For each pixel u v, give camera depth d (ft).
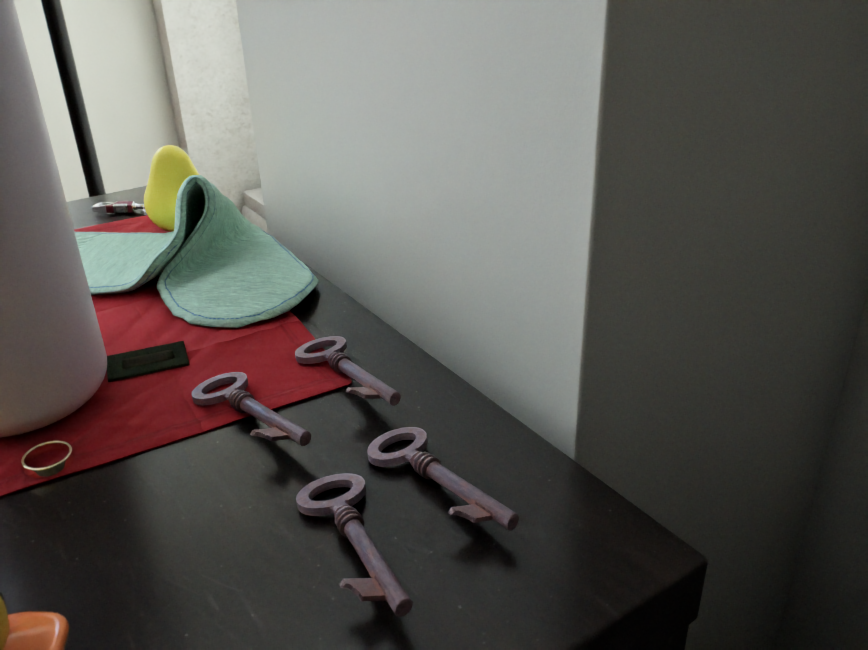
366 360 1.355
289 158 1.883
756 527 1.792
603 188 1.068
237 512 1.028
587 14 0.981
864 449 1.764
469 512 0.959
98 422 1.208
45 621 0.706
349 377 1.300
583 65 1.012
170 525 1.010
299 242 1.985
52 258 1.102
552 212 1.146
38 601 0.905
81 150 3.416
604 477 1.348
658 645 0.947
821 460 1.858
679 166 1.142
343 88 1.560
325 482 1.053
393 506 1.031
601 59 0.984
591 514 1.008
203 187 1.599
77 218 1.998
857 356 1.712
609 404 1.273
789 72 1.206
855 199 1.473
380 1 1.359
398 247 1.563
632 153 1.075
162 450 1.148
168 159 1.801
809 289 1.505
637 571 0.923
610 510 1.014
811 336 1.585
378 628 0.860
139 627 0.869
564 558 0.943
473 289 1.381
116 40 6.286
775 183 1.301
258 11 1.786
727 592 1.841
